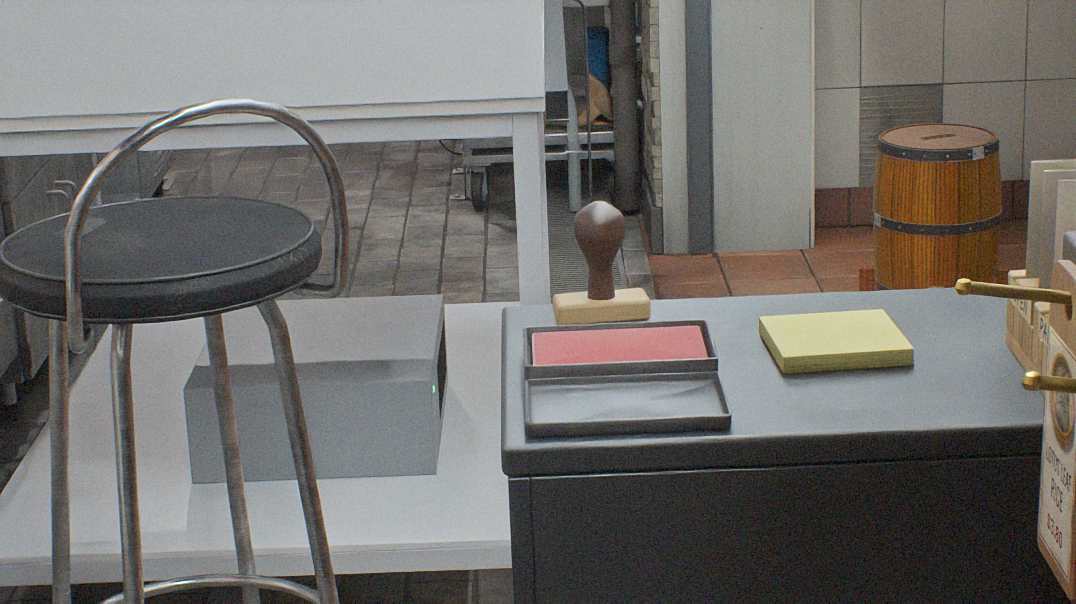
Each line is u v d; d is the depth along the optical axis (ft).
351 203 18.315
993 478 3.594
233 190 18.922
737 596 3.655
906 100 16.619
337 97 8.706
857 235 16.659
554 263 16.254
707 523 3.612
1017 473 3.592
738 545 3.625
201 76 8.680
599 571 3.637
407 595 10.612
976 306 4.206
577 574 3.638
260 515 9.745
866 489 3.597
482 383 11.391
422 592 10.614
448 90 8.697
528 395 3.727
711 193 16.121
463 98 8.707
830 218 16.889
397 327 10.790
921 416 3.624
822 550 3.631
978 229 13.068
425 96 8.704
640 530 3.614
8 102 8.714
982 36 16.453
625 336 3.967
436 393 10.377
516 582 3.641
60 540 8.035
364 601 10.551
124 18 8.606
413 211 17.956
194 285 7.073
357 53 8.649
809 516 3.611
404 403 10.026
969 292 3.075
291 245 7.389
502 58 8.655
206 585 8.581
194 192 18.927
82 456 10.572
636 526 3.612
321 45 8.639
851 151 16.721
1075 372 3.058
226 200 8.008
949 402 3.684
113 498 10.018
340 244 7.429
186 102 8.713
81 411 11.217
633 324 4.025
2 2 8.586
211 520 9.712
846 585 3.652
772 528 3.617
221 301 7.118
